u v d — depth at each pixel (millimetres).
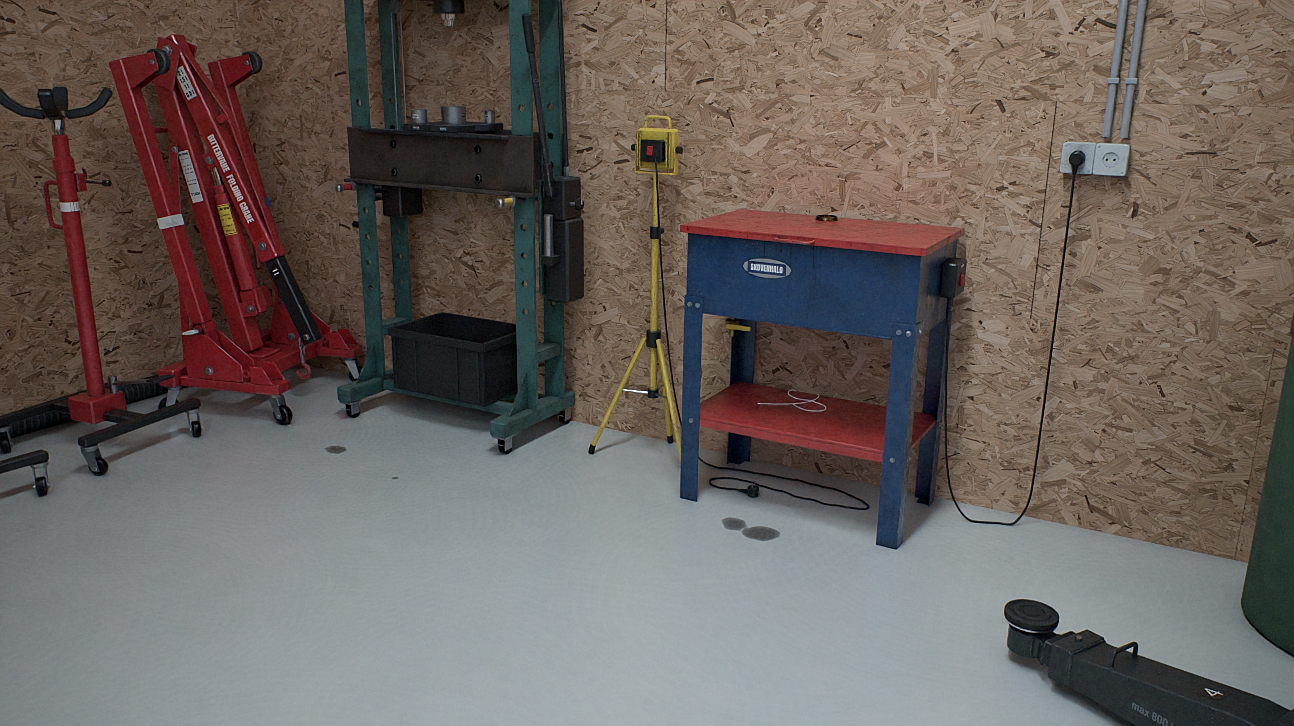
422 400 4217
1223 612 2634
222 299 4121
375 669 2339
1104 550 2968
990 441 3191
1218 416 2853
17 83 3642
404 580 2744
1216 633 2535
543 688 2276
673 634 2499
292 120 4370
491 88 3818
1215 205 2737
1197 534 2953
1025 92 2905
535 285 3592
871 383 3342
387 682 2290
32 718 2149
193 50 3949
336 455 3613
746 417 3174
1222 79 2663
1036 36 2858
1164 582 2786
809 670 2357
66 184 3410
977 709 2221
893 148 3128
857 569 2836
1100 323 2950
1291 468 2409
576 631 2507
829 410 3249
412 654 2400
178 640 2446
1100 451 3033
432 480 3407
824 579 2778
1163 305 2857
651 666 2365
